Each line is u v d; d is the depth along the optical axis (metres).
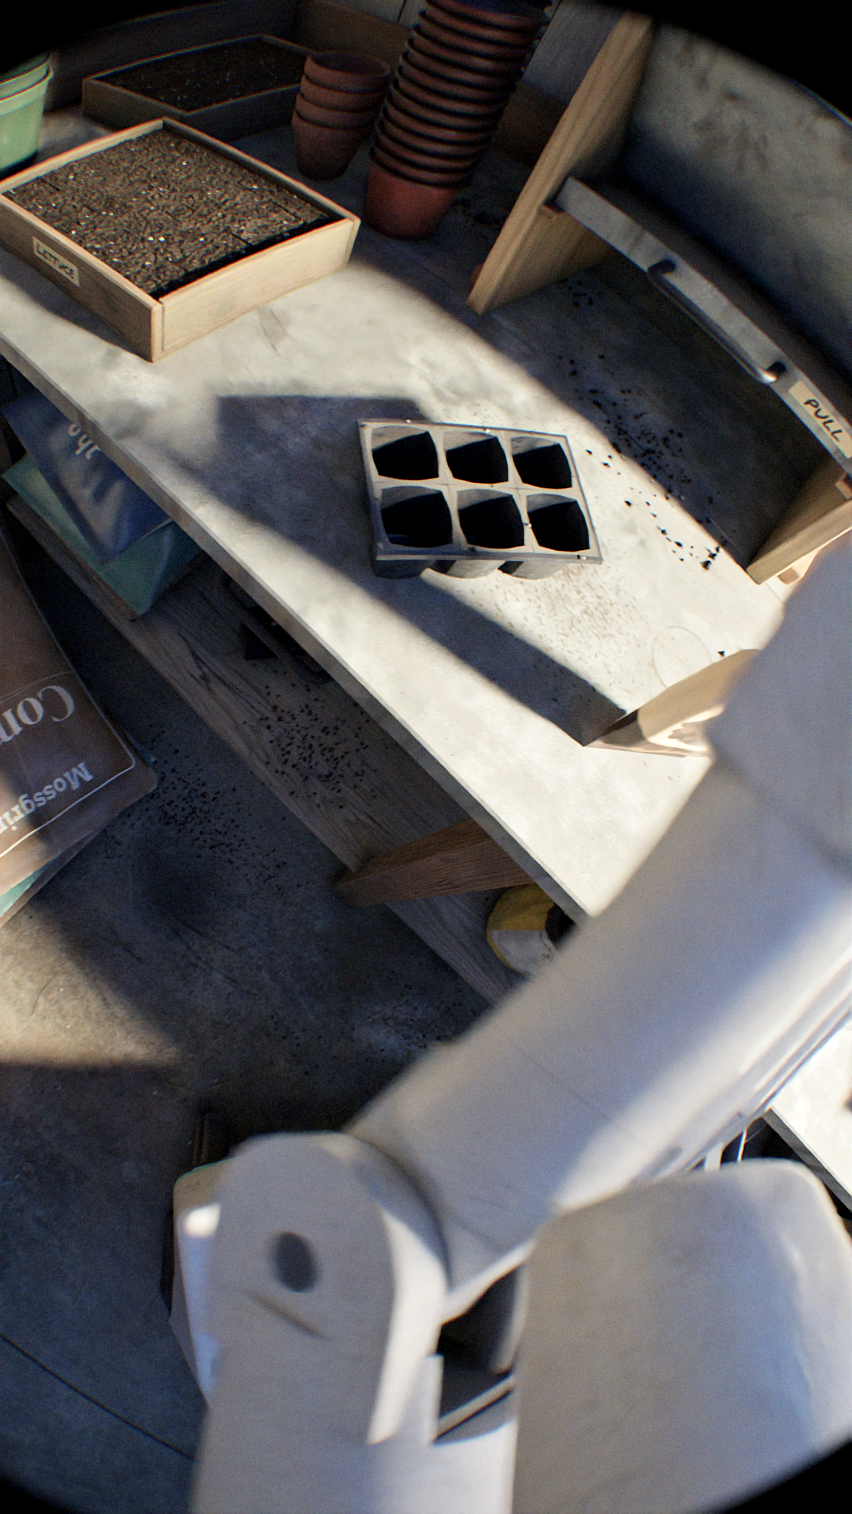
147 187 0.393
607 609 0.455
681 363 0.544
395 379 0.454
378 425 0.382
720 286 0.376
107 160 0.391
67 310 0.404
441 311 0.481
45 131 0.440
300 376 0.435
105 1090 1.068
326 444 0.429
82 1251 0.985
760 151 0.255
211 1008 1.144
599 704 0.439
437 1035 1.230
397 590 0.419
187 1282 0.712
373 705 0.415
